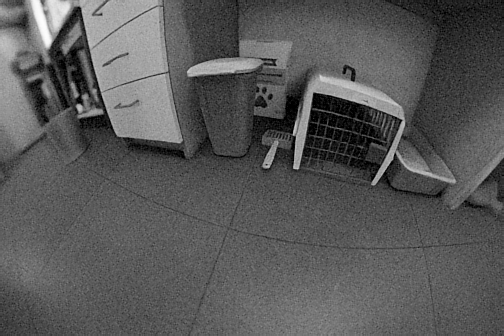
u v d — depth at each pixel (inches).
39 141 39.46
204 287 10.63
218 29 19.18
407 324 5.84
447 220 12.89
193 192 18.05
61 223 11.03
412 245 11.84
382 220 15.00
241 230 14.94
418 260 10.29
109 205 15.30
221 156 22.79
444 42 10.74
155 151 23.81
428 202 15.98
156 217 15.18
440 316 4.82
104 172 19.82
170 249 12.80
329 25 21.05
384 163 15.89
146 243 12.77
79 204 14.28
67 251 8.75
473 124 9.20
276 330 8.11
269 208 16.84
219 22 18.53
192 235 14.19
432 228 12.70
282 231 14.92
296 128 18.42
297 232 14.81
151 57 11.90
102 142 27.45
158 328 6.94
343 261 12.23
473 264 6.62
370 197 17.58
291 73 30.61
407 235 12.94
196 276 11.27
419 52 16.48
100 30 8.70
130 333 5.72
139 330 6.24
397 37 16.95
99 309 6.11
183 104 18.05
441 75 14.29
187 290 10.18
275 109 30.48
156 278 10.39
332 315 8.60
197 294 10.06
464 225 11.27
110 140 27.75
